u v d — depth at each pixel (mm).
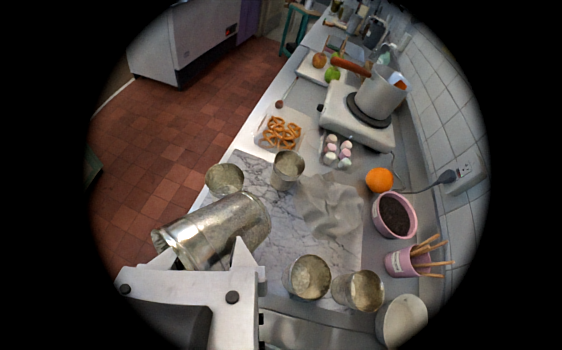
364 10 1266
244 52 2520
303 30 2092
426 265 358
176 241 115
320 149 529
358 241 436
